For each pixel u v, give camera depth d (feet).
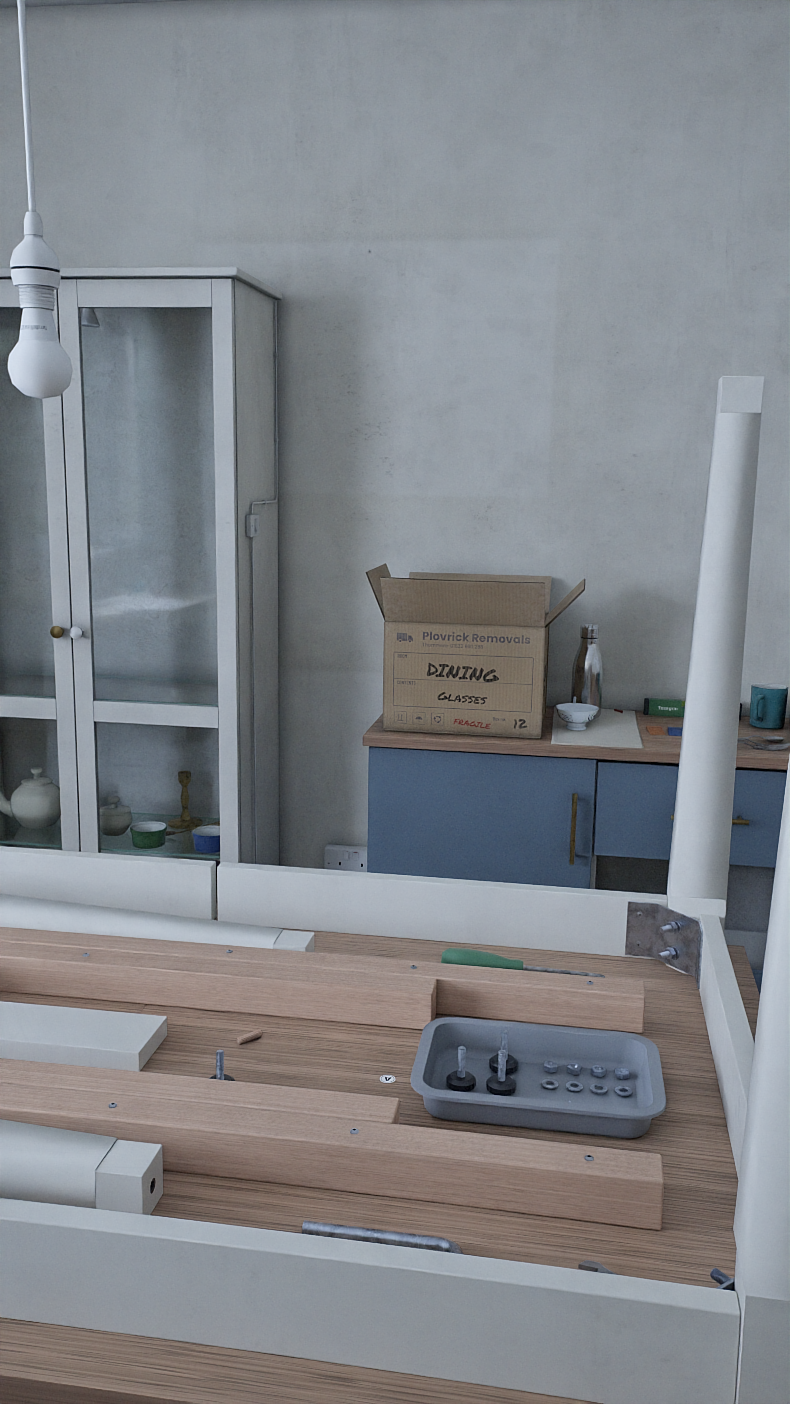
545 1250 3.051
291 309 9.411
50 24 9.312
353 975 4.309
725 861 4.612
